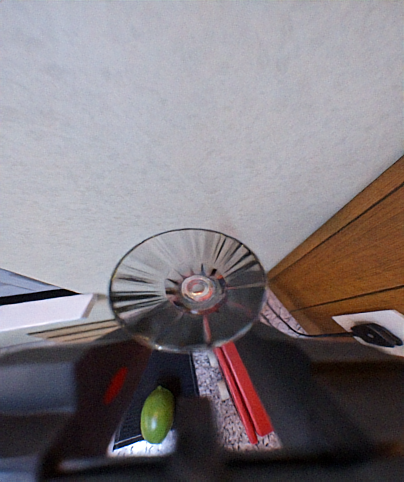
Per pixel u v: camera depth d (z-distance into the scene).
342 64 0.088
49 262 0.212
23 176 0.110
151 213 0.164
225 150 0.119
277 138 0.118
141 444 0.210
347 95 0.101
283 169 0.144
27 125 0.087
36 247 0.180
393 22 0.077
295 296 0.355
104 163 0.112
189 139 0.108
